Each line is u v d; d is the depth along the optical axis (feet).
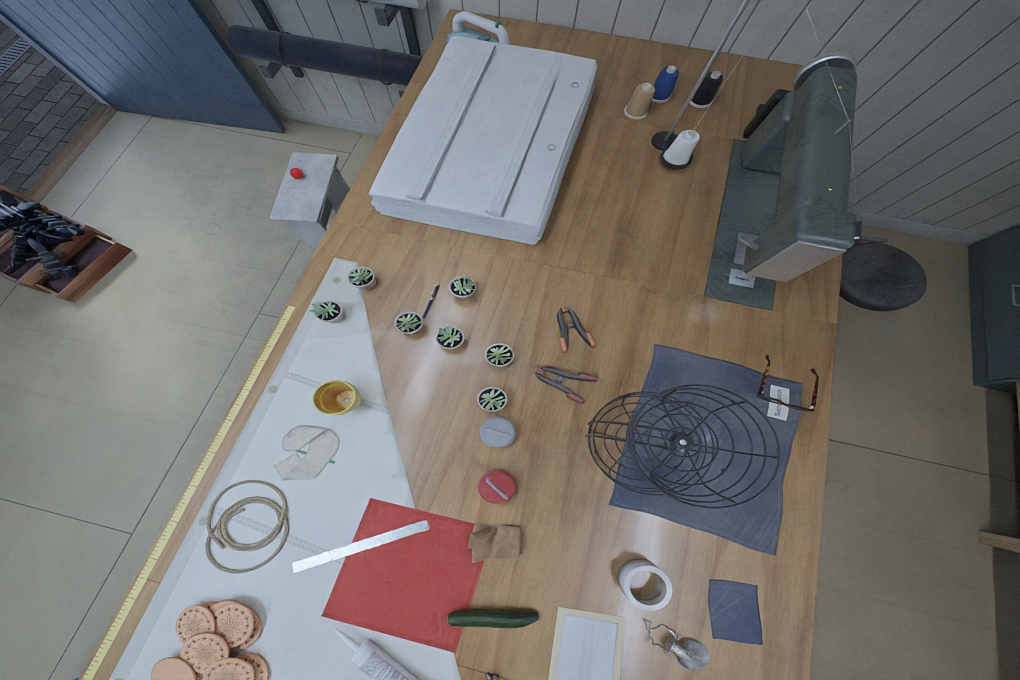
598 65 4.622
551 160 3.689
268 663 2.794
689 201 4.028
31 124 7.648
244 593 2.929
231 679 2.686
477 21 4.221
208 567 2.982
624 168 4.157
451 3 4.874
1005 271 6.073
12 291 6.534
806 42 4.411
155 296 6.510
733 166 4.167
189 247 6.800
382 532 3.057
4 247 6.271
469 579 2.958
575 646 2.826
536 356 3.509
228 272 6.651
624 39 4.757
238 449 3.252
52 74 8.062
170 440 5.786
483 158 3.685
